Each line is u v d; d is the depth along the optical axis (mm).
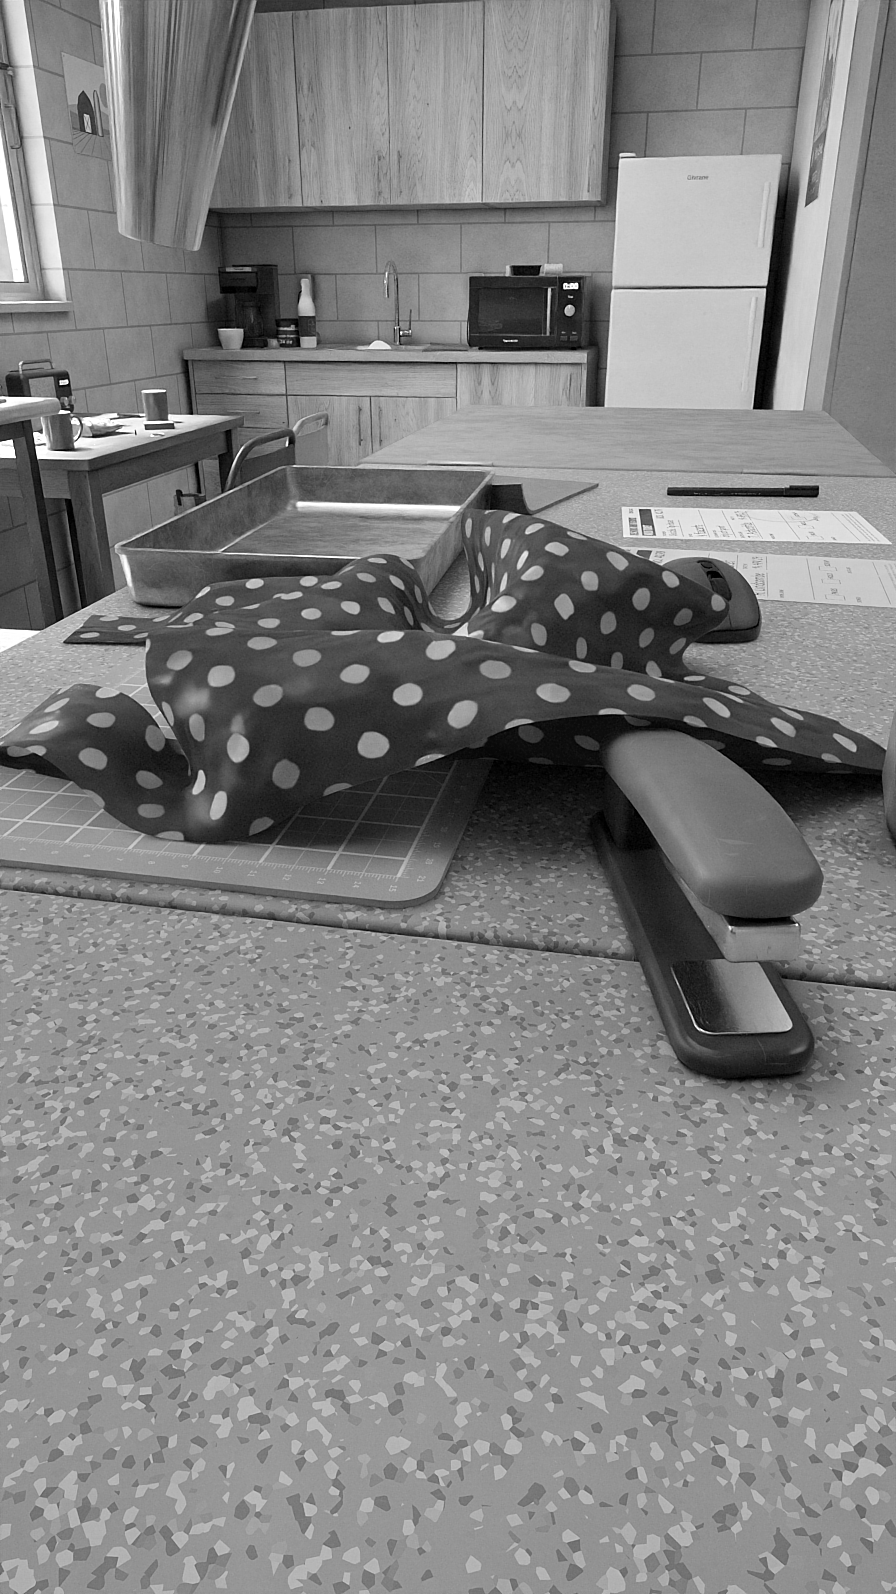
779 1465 185
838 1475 183
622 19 4366
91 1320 211
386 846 385
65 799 422
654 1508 178
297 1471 184
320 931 340
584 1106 266
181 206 315
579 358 4379
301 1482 182
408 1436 190
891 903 354
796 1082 274
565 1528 175
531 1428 191
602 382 4976
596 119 4253
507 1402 195
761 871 259
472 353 4456
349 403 4689
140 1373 201
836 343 2744
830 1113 264
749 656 594
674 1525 176
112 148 311
